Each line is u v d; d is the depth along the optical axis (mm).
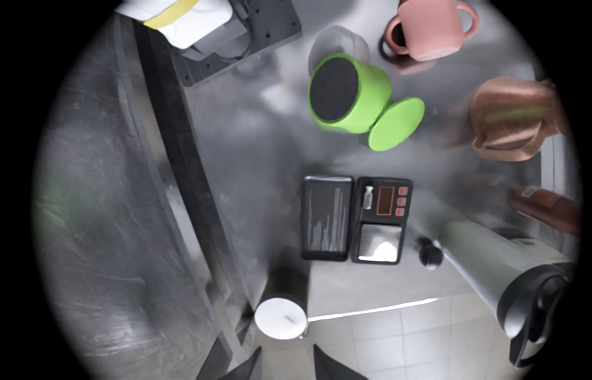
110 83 301
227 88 360
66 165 226
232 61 335
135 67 338
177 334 347
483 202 384
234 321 633
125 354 250
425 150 367
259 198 408
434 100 345
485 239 304
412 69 335
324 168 386
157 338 307
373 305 455
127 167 319
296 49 338
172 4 142
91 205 253
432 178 379
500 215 388
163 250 362
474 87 334
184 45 209
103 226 265
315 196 399
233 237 432
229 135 381
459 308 1455
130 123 335
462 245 328
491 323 1478
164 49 449
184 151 509
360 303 455
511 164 362
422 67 333
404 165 376
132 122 340
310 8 320
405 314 1489
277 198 406
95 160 267
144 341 284
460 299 1435
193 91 364
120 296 267
